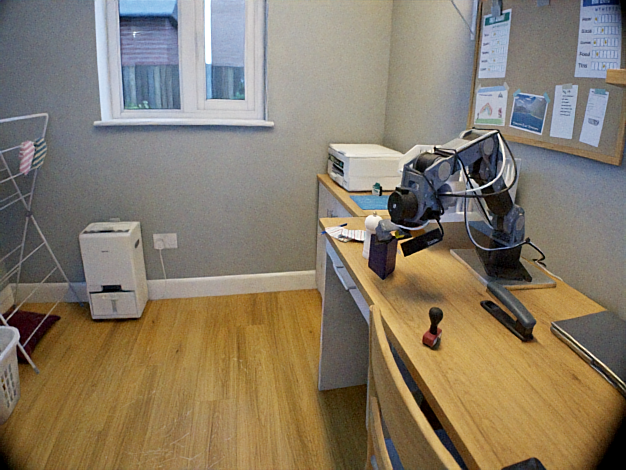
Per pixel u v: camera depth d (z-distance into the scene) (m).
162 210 2.024
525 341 0.648
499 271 0.893
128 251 1.793
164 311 2.032
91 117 1.804
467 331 0.686
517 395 0.520
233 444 1.248
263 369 1.632
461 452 0.450
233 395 1.473
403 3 1.834
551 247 0.953
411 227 0.798
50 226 1.908
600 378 0.534
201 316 2.007
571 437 0.430
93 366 1.556
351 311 1.436
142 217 2.010
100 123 1.792
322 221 1.295
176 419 1.332
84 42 1.695
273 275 2.271
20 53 1.628
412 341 0.656
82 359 1.590
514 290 0.845
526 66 1.008
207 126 1.948
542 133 0.963
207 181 2.032
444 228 1.271
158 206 2.013
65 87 1.733
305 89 2.002
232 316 2.022
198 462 1.166
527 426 0.461
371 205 1.510
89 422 1.263
